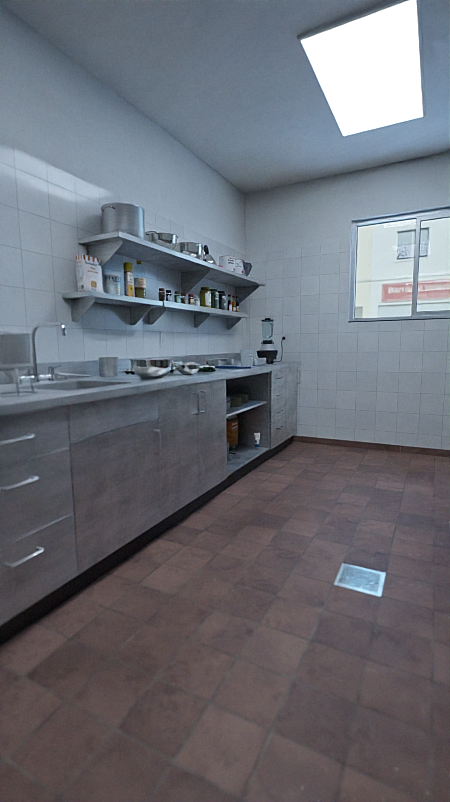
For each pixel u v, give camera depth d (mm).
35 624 1603
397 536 2294
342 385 4258
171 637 1522
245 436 3810
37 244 2222
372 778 1020
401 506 2715
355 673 1344
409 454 3980
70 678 1339
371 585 1833
